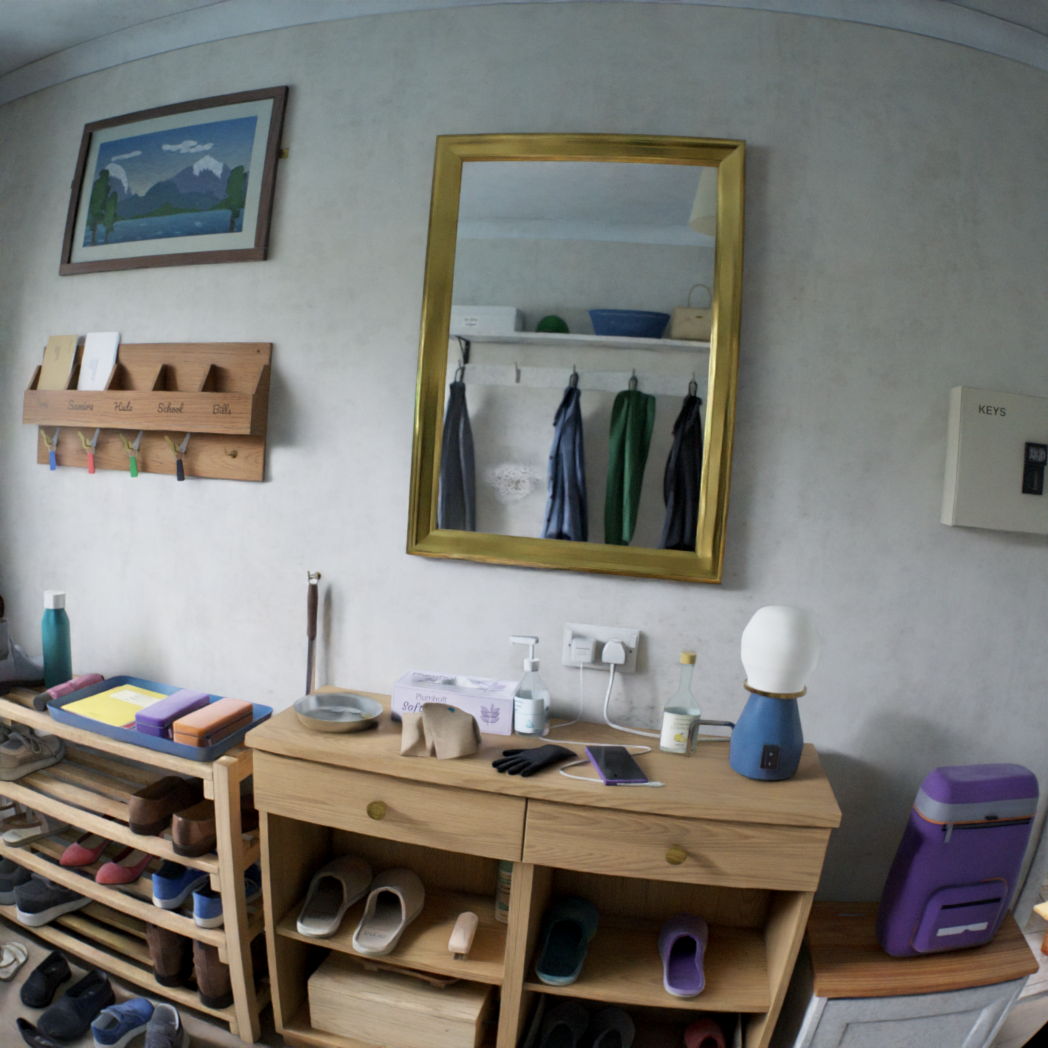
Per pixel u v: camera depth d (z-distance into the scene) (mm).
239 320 1742
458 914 1601
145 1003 1497
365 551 1715
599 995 1339
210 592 1805
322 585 1742
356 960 1558
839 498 1505
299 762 1389
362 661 1735
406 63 1621
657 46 1507
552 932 1527
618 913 1629
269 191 1686
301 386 1720
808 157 1464
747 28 1462
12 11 1406
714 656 1577
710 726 1588
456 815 1334
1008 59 1329
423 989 1519
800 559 1529
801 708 1547
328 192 1678
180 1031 1399
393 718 1547
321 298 1697
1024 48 1300
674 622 1590
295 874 1564
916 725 1497
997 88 1348
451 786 1331
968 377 1430
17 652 1699
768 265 1501
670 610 1590
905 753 1505
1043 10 1112
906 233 1434
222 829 1447
